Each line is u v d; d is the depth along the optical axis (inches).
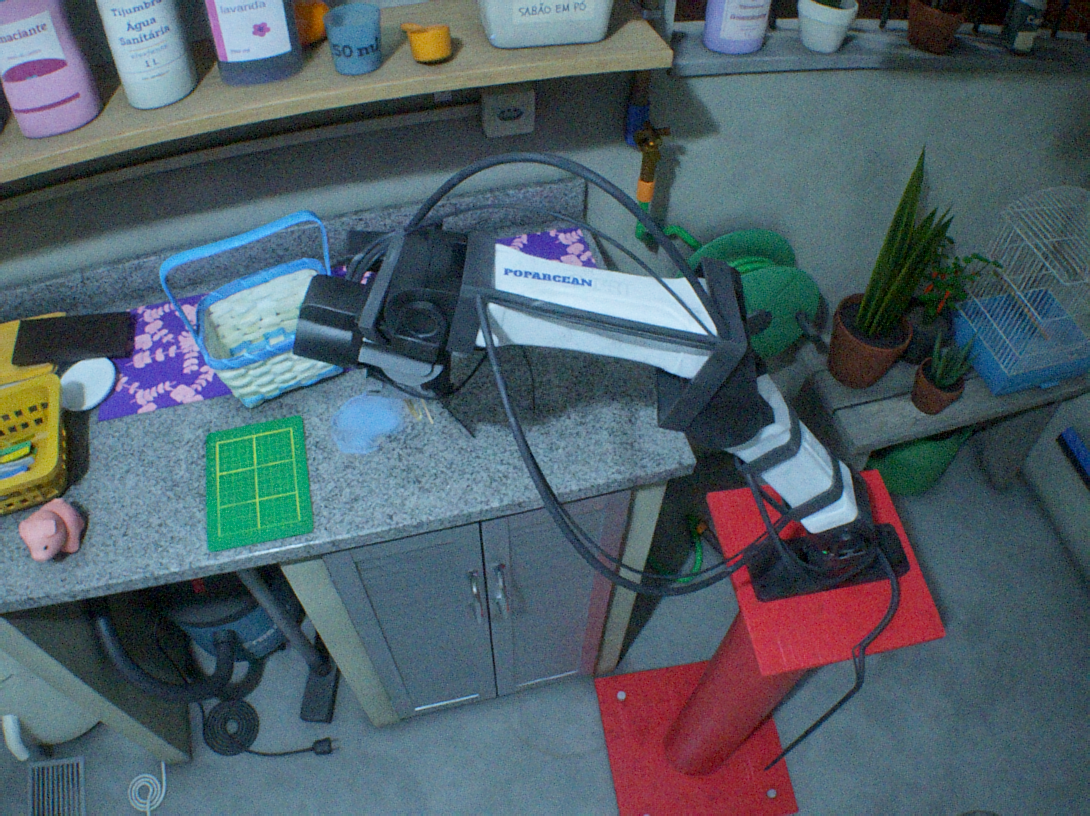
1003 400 63.00
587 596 50.13
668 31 42.12
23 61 25.97
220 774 59.64
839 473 29.36
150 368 42.02
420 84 31.02
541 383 41.89
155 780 58.62
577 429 40.08
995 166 57.18
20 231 40.20
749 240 55.12
